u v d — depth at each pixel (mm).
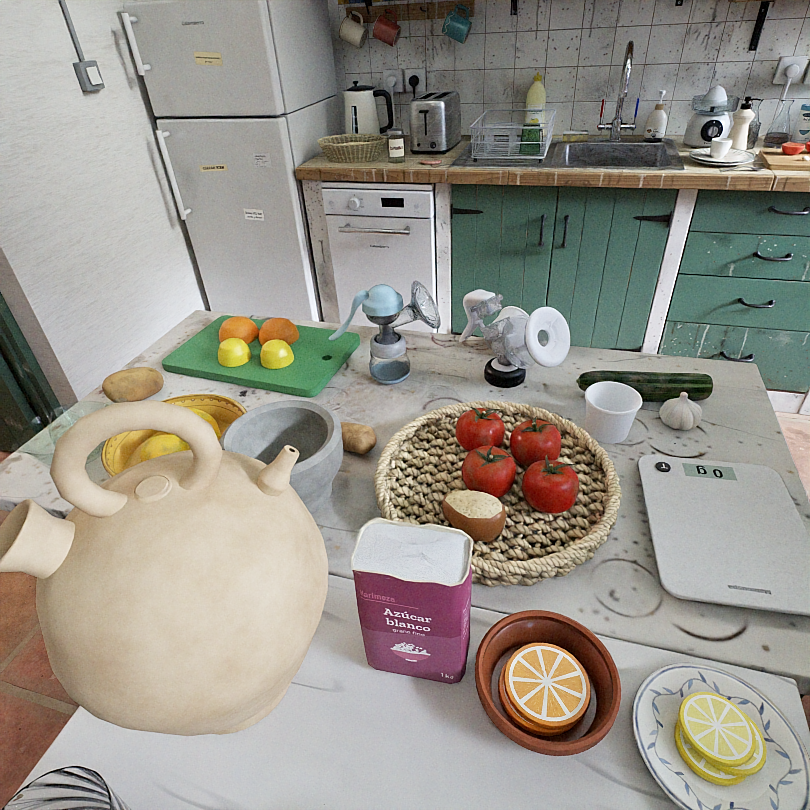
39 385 1982
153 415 336
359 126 2306
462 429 728
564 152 2142
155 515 358
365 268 2309
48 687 1447
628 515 674
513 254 2126
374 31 2232
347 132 2346
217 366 975
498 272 2186
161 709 347
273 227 2290
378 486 685
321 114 2322
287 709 490
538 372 937
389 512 650
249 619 354
